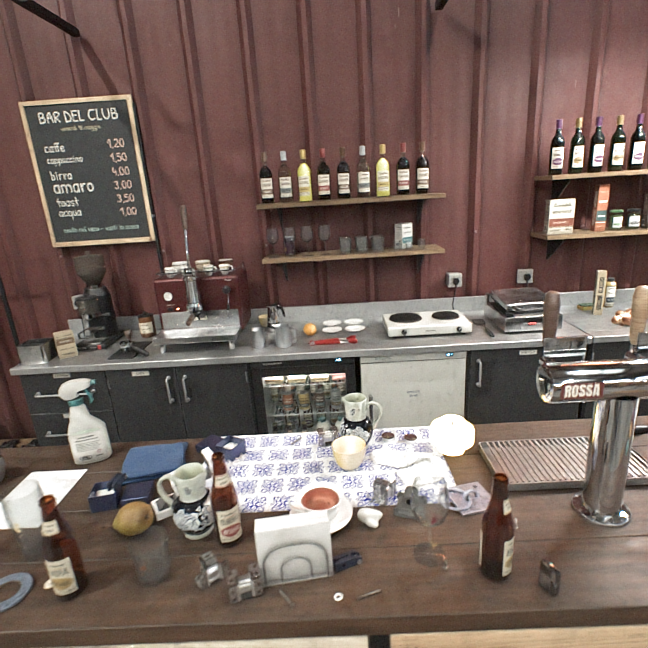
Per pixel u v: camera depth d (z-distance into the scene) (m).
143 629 0.831
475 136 2.717
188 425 2.609
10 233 2.920
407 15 2.556
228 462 1.315
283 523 0.883
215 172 2.816
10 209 2.892
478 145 2.722
